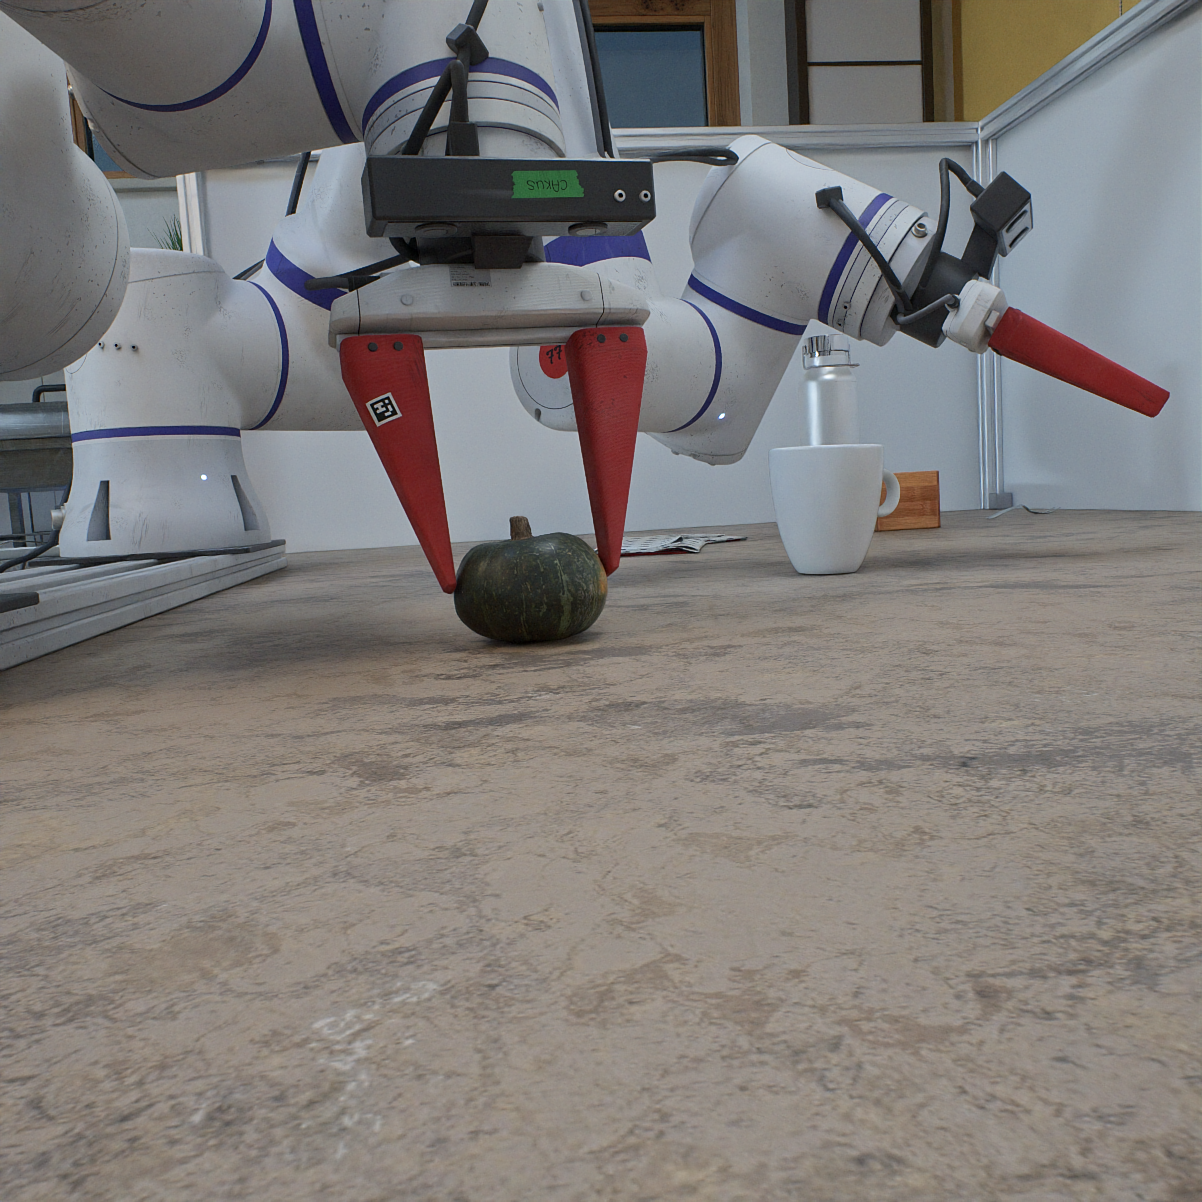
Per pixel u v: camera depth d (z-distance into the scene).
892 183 1.749
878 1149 0.108
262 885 0.195
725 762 0.261
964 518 1.505
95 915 0.185
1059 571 0.680
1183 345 1.320
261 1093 0.125
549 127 0.508
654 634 0.498
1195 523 1.084
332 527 1.692
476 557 0.482
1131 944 0.150
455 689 0.385
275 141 0.545
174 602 0.792
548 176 0.450
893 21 2.439
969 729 0.280
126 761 0.301
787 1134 0.111
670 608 0.602
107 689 0.432
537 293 0.508
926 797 0.224
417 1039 0.135
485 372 1.698
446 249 0.498
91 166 0.626
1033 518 1.387
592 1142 0.112
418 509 0.480
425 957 0.160
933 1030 0.130
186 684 0.433
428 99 0.454
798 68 2.417
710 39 2.571
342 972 0.156
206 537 1.007
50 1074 0.132
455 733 0.312
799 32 2.410
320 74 0.514
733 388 0.794
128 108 0.502
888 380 1.779
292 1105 0.122
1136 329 1.410
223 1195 0.107
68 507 1.020
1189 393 1.316
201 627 0.649
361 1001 0.147
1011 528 1.190
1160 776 0.229
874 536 1.192
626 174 0.461
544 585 0.469
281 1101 0.123
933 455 1.800
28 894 0.197
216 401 1.037
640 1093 0.120
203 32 0.437
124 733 0.341
